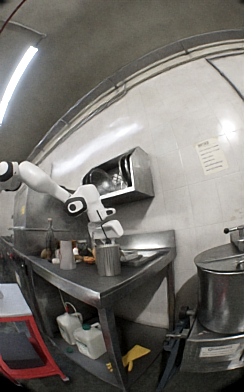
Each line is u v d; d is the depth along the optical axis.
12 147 3.182
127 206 1.216
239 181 0.712
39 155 3.070
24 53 0.989
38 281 0.775
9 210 3.832
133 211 1.171
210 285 0.316
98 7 0.597
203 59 0.920
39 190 0.593
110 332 0.294
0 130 2.392
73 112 2.018
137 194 0.952
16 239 1.048
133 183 0.852
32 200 0.956
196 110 0.959
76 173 1.790
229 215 0.724
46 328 0.573
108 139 1.529
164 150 1.094
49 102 2.172
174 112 1.084
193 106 0.978
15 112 2.096
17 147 3.254
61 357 0.397
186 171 0.958
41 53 1.130
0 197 3.626
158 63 1.298
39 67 1.369
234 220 0.696
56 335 0.599
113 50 1.384
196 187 0.896
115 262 0.522
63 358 0.391
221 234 0.733
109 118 1.602
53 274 0.468
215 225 0.770
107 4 0.561
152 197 1.090
